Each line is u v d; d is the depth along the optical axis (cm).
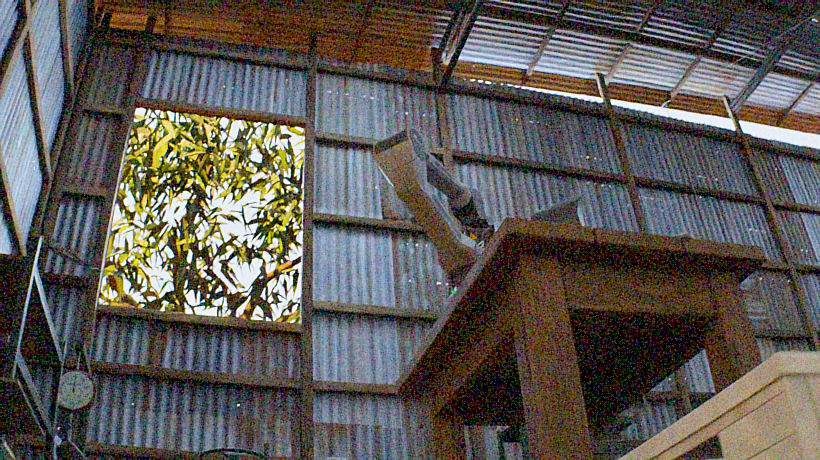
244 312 787.2
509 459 503.8
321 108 637.6
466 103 691.1
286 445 465.6
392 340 533.5
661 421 556.1
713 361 124.5
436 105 675.7
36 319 312.3
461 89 692.1
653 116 764.4
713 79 804.2
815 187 790.6
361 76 667.6
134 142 742.7
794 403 59.9
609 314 120.1
